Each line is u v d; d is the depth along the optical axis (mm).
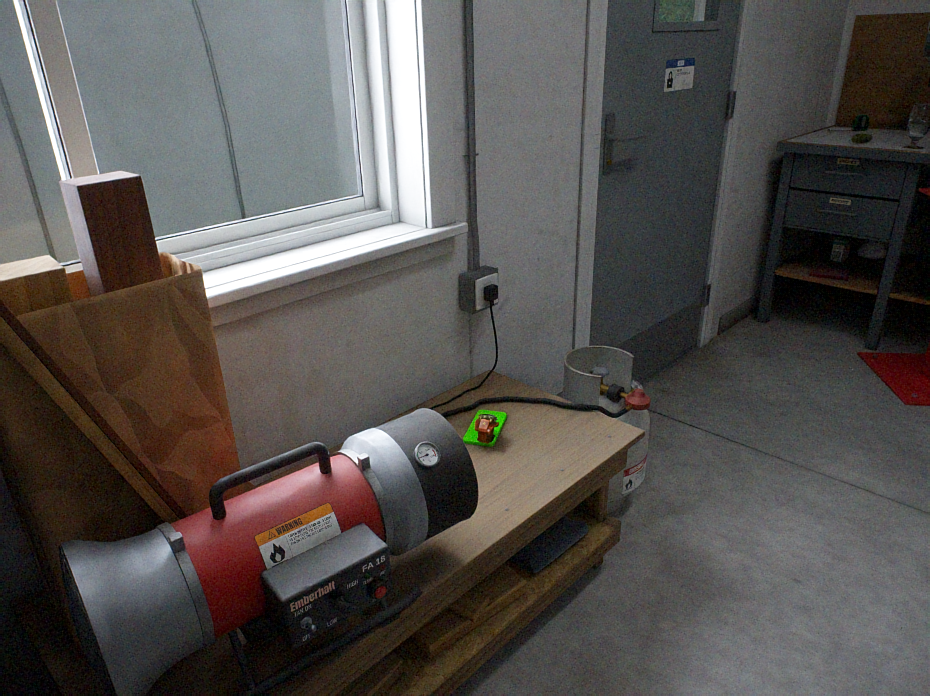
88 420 925
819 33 3079
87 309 925
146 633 853
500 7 1643
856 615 1649
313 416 1575
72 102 1151
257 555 949
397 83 1574
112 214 951
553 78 1854
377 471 1072
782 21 2773
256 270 1390
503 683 1503
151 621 860
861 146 2754
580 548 1645
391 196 1688
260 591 952
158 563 895
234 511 981
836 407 2550
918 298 2801
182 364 1046
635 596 1724
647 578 1779
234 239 1475
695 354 3001
